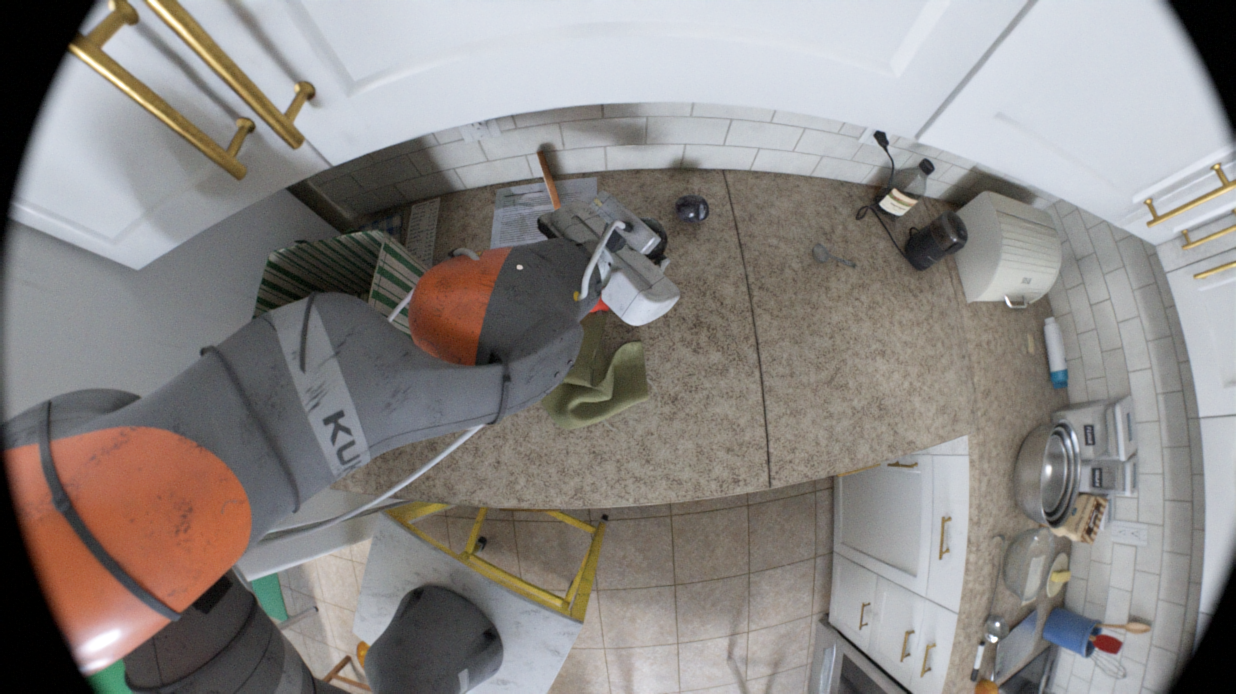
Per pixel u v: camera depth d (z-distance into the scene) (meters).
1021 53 0.087
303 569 1.256
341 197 0.596
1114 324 0.433
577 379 0.581
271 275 0.418
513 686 0.492
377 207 0.671
